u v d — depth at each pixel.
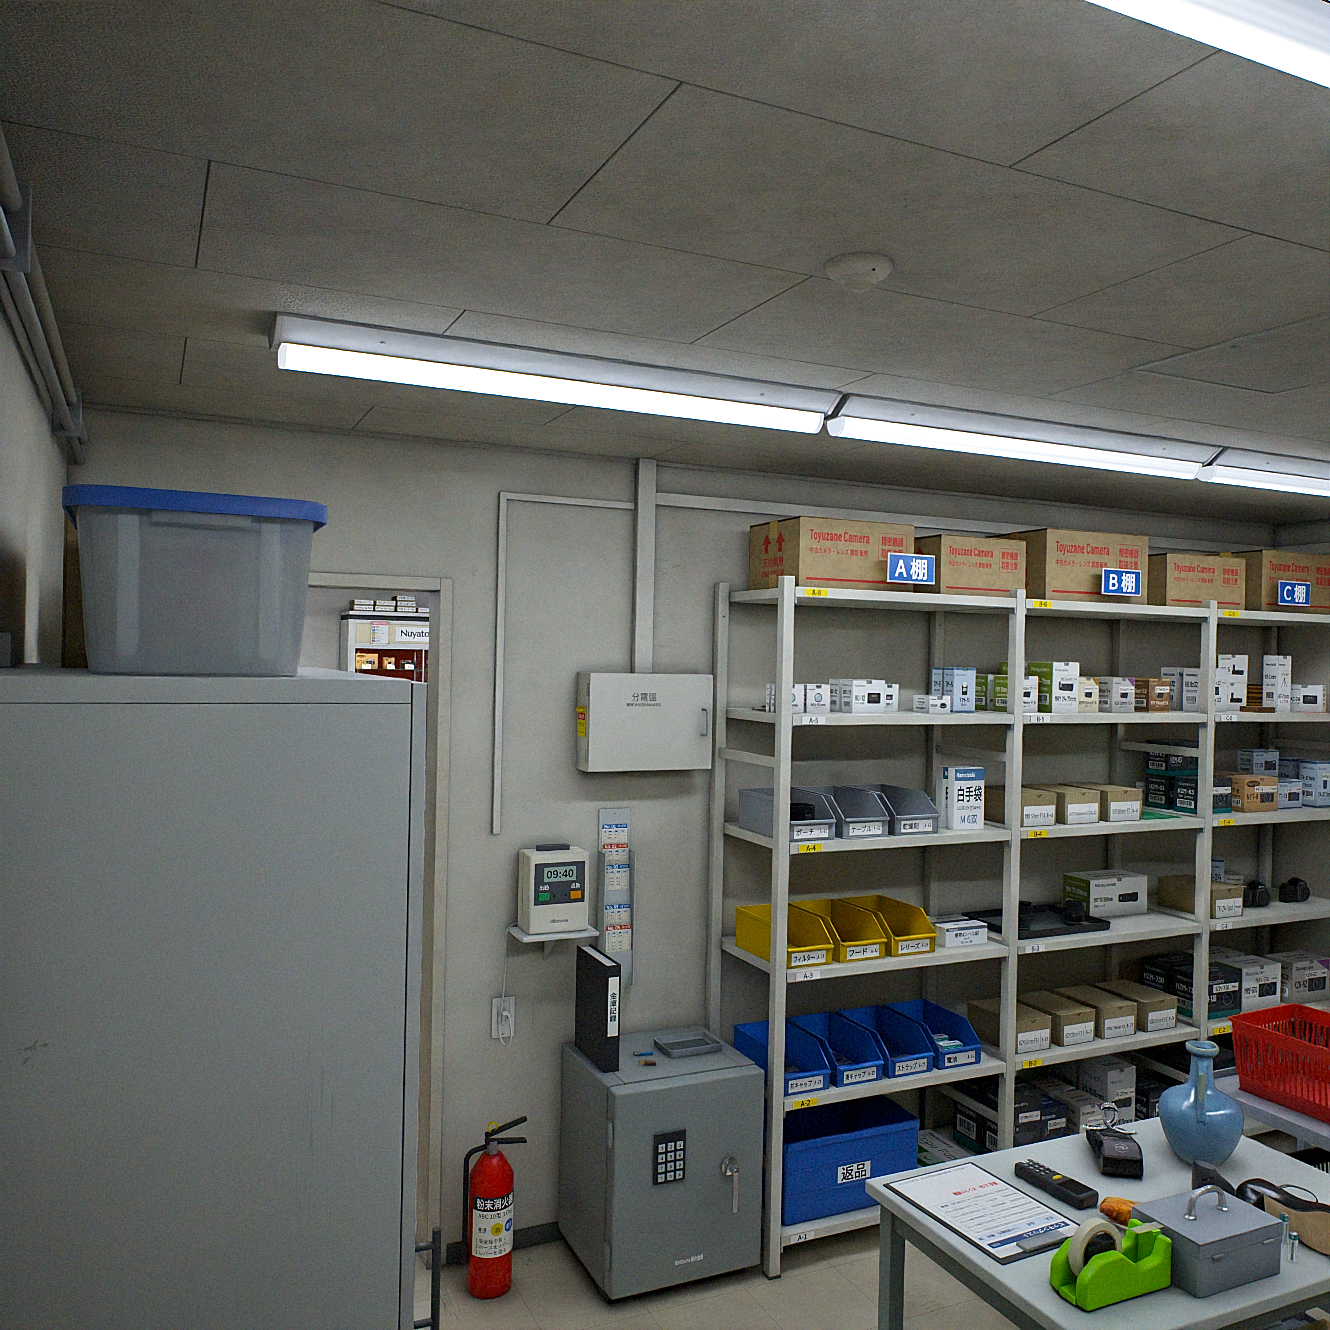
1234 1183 2.228
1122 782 4.418
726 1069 3.282
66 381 2.224
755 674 3.755
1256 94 1.214
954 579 3.625
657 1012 3.617
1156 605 4.080
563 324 2.116
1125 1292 1.800
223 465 3.045
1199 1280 1.817
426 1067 3.342
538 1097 3.449
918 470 3.648
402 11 1.091
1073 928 3.839
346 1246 1.368
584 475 3.488
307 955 1.344
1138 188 1.459
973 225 1.595
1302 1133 2.420
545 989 3.454
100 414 2.917
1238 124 1.282
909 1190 2.161
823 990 3.885
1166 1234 1.874
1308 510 4.372
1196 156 1.364
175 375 2.581
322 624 10.142
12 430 1.722
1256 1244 1.872
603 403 2.424
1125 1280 1.800
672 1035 3.486
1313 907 4.362
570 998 3.490
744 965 3.751
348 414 2.968
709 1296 3.194
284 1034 1.334
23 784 1.216
